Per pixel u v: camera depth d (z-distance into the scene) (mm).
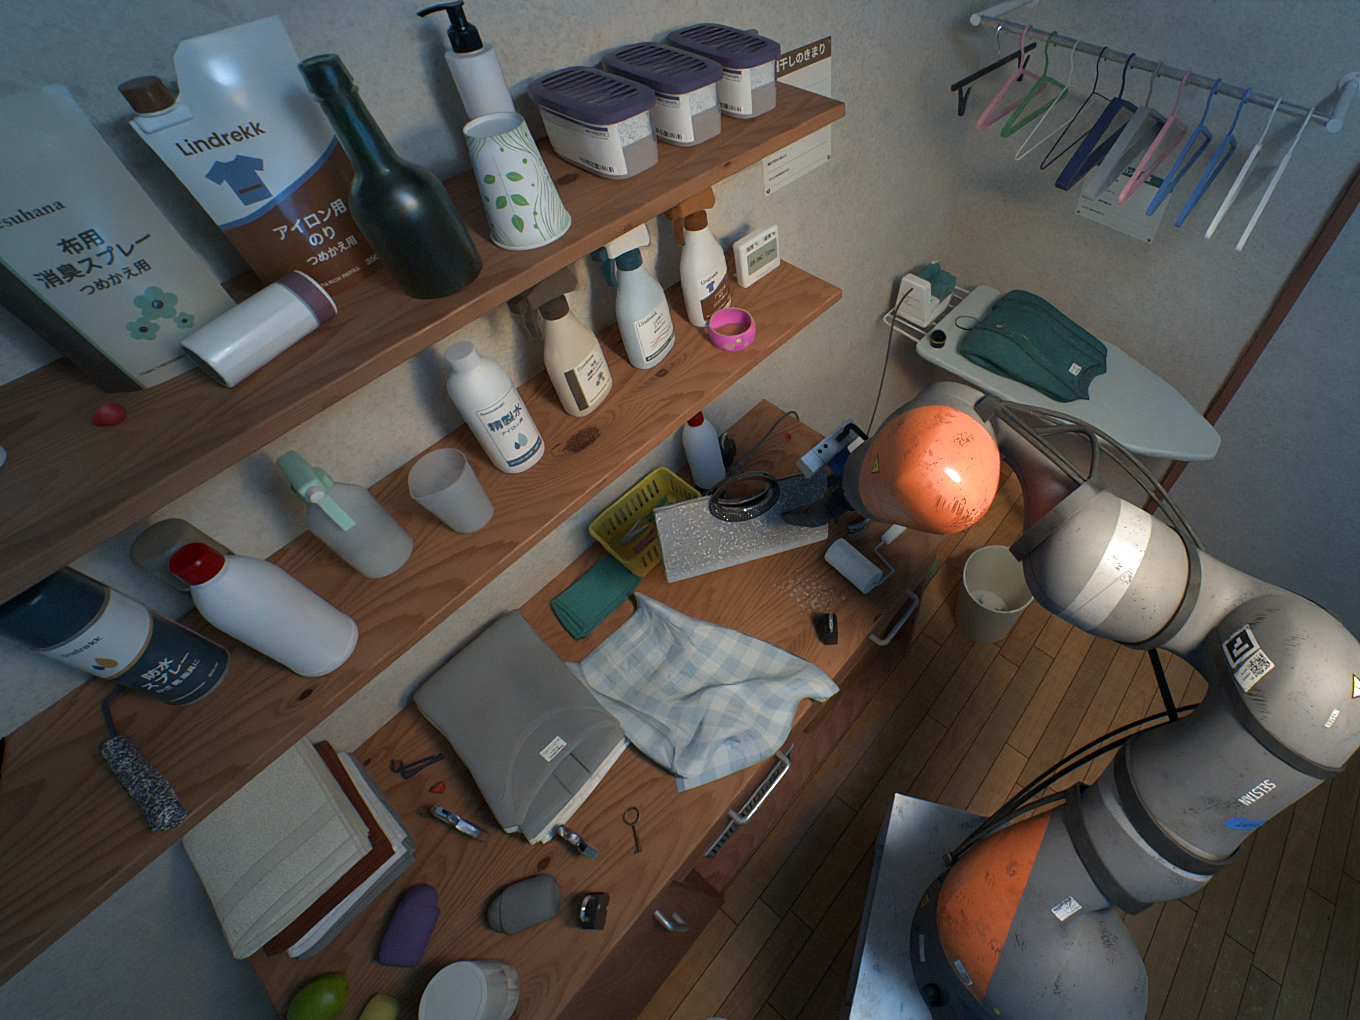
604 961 807
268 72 445
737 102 771
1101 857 593
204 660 590
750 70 746
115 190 403
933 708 1795
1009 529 2203
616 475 825
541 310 758
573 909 835
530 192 568
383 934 800
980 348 1578
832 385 1766
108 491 399
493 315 822
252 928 679
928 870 998
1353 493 1601
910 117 1424
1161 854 565
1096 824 612
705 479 1294
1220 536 1977
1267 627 554
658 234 995
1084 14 1331
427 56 611
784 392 1569
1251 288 1465
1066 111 1489
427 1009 680
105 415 428
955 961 645
